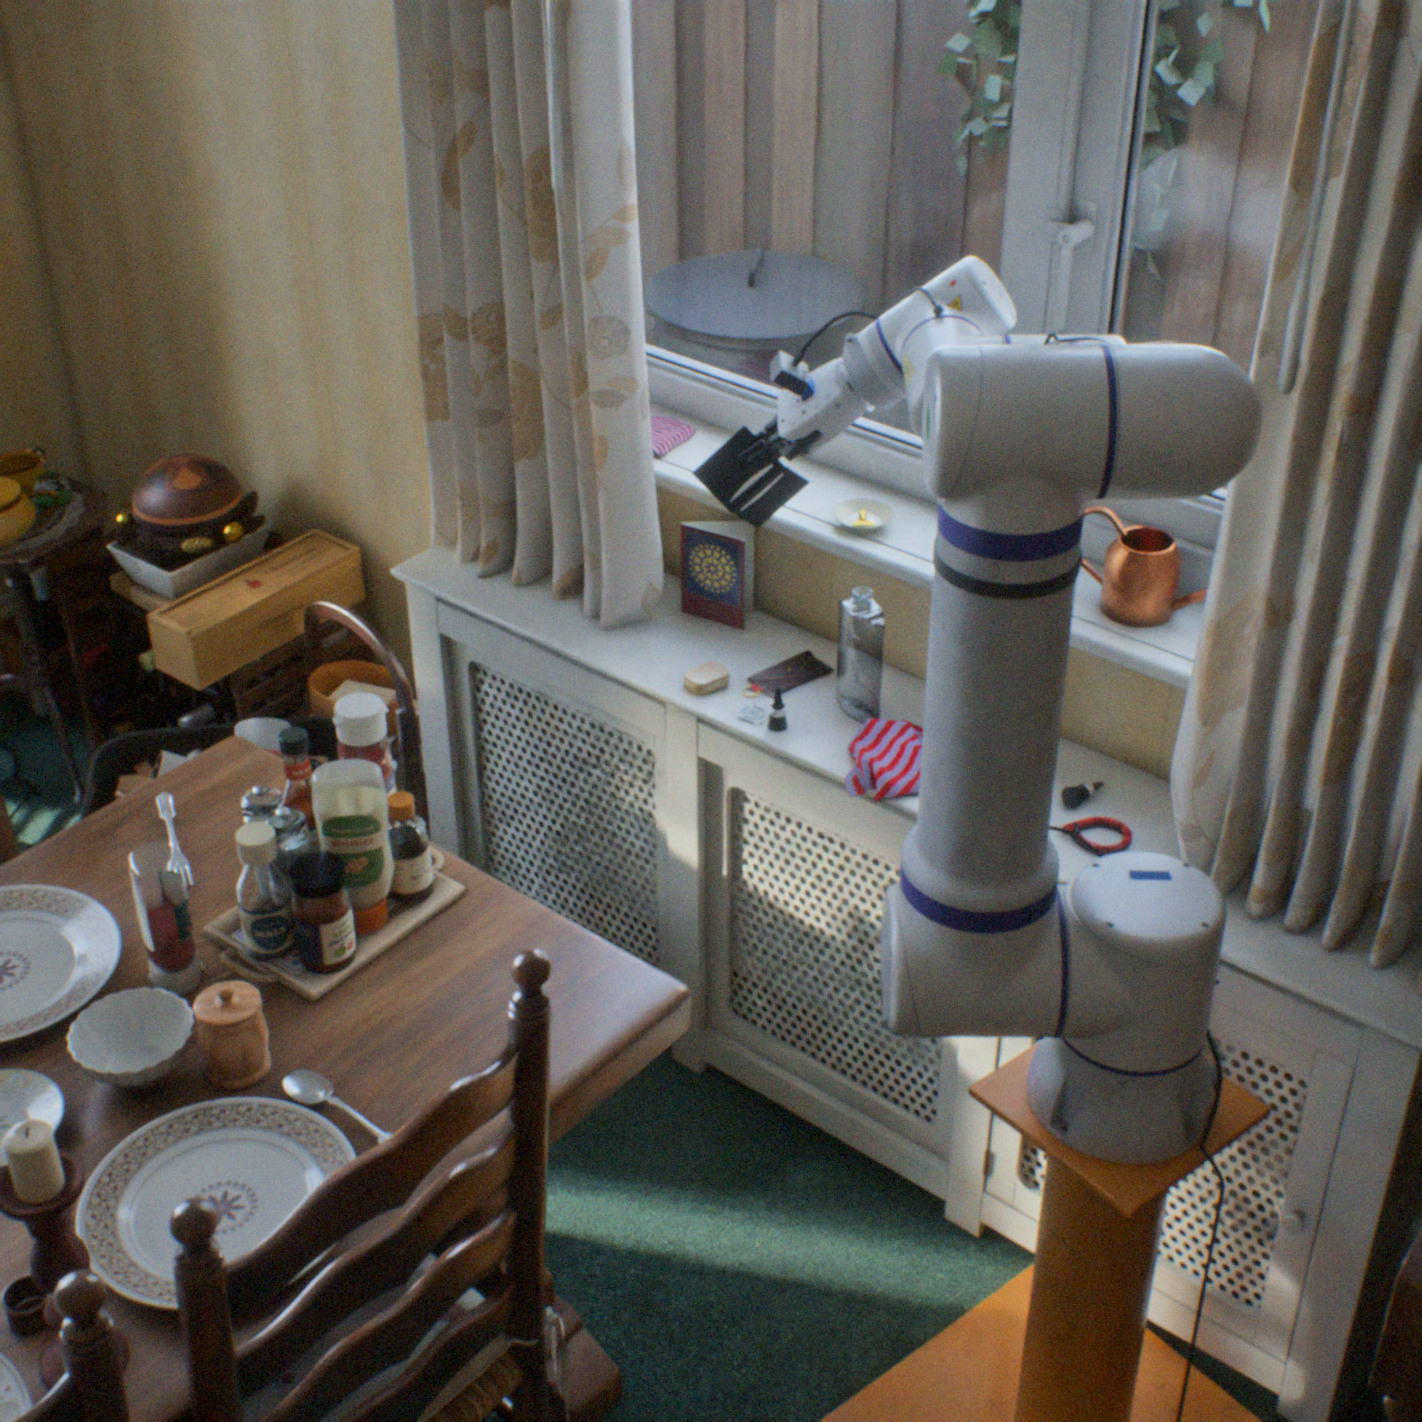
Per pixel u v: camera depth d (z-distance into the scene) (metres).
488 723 3.174
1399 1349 1.921
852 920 2.810
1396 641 2.110
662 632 2.928
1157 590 2.546
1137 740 2.626
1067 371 1.718
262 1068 2.092
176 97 3.360
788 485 2.590
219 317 3.553
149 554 3.590
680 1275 2.831
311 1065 2.113
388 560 3.540
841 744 2.690
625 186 2.592
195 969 2.203
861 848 2.733
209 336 3.598
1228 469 1.735
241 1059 2.059
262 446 3.640
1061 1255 2.281
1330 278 1.968
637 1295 2.802
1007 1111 2.192
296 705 3.536
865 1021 2.887
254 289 3.450
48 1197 1.664
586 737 3.024
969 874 1.966
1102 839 2.515
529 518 2.983
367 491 3.491
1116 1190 2.097
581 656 2.876
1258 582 2.285
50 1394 1.554
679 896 2.994
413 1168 1.764
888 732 2.678
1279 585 2.169
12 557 3.483
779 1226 2.904
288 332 3.441
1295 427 2.058
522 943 2.273
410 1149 1.746
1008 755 1.887
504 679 3.095
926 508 2.847
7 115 3.674
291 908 2.212
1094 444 1.713
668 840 2.952
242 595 3.404
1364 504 2.150
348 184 3.170
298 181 3.247
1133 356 1.730
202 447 3.770
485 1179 1.900
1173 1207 2.929
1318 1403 2.581
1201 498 2.599
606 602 2.907
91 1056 2.089
